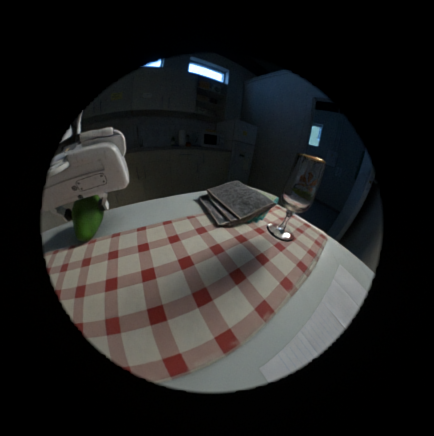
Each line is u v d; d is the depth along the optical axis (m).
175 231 0.187
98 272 0.103
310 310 0.087
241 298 0.105
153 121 1.295
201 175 1.721
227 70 1.143
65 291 0.064
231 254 0.156
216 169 1.798
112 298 0.084
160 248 0.154
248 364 0.053
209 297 0.105
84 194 0.108
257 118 1.639
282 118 1.276
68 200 0.094
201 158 1.557
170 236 0.176
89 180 0.101
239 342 0.069
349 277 0.111
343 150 1.724
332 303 0.086
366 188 0.371
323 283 0.114
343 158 1.817
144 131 1.319
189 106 1.191
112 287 0.094
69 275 0.083
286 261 0.147
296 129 1.187
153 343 0.061
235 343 0.068
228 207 0.240
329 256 0.157
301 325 0.075
